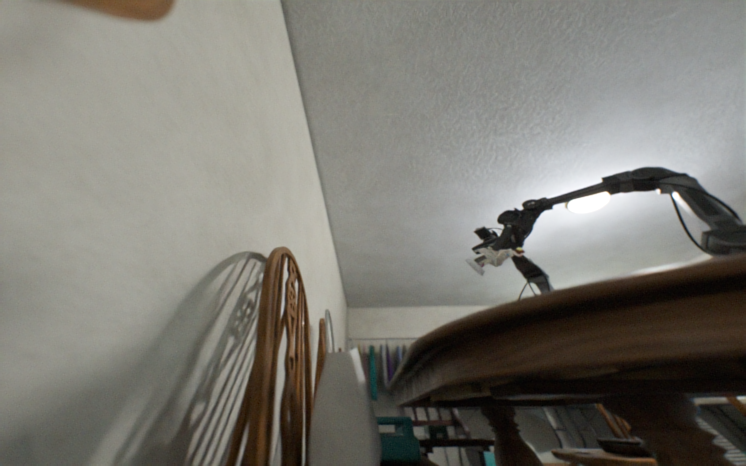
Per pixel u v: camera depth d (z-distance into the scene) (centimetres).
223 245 56.3
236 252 61.9
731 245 46.8
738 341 22.8
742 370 52.9
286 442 42.0
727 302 25.2
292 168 115.8
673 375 63.8
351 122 152.3
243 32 70.8
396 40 119.2
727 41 120.2
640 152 170.7
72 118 27.6
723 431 261.3
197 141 48.7
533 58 125.5
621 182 66.6
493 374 35.5
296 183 121.9
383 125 153.9
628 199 207.7
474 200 207.8
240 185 65.4
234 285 60.3
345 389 41.8
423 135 159.6
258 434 32.0
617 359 26.5
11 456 21.9
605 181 70.4
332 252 249.5
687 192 57.6
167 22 42.2
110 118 31.8
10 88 22.8
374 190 198.0
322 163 176.7
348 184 192.8
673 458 44.6
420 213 220.7
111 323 30.9
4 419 21.6
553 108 146.0
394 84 135.0
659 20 113.7
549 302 30.7
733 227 47.8
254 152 74.9
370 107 145.0
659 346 25.5
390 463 82.7
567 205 209.8
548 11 111.0
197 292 47.0
